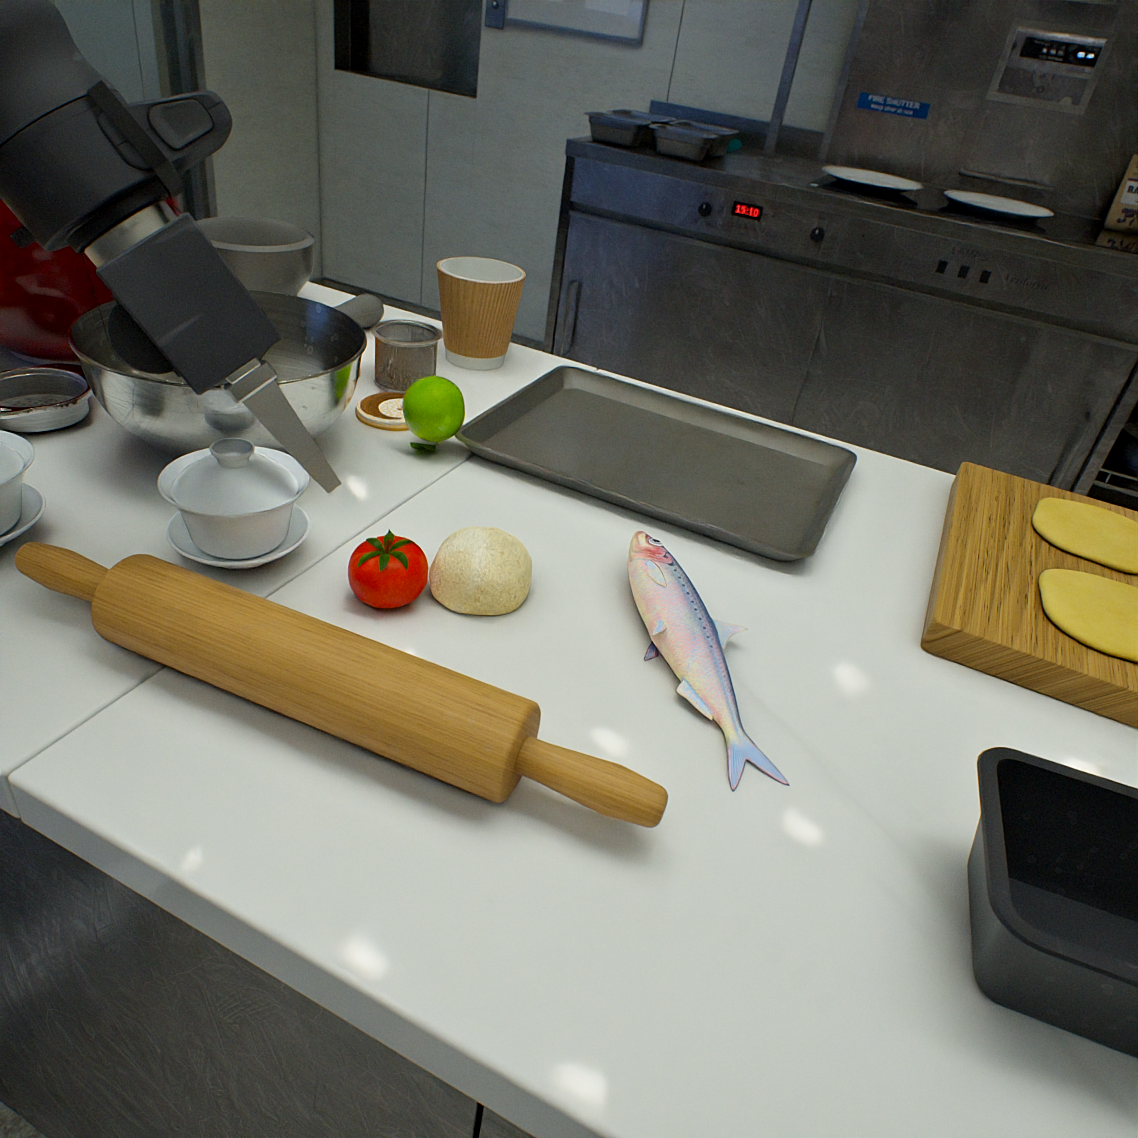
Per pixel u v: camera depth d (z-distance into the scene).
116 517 0.669
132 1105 0.752
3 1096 0.973
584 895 0.441
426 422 0.785
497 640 0.604
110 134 0.453
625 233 2.363
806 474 0.897
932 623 0.650
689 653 0.585
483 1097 0.382
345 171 3.347
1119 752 0.591
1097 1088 0.392
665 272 2.363
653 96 2.733
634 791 0.450
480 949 0.409
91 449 0.750
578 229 2.416
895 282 2.132
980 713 0.607
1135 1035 0.391
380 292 3.534
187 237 0.461
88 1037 0.716
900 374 2.242
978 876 0.448
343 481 0.762
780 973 0.419
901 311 2.172
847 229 2.109
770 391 2.386
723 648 0.609
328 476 0.551
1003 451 2.218
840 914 0.452
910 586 0.739
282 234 1.106
